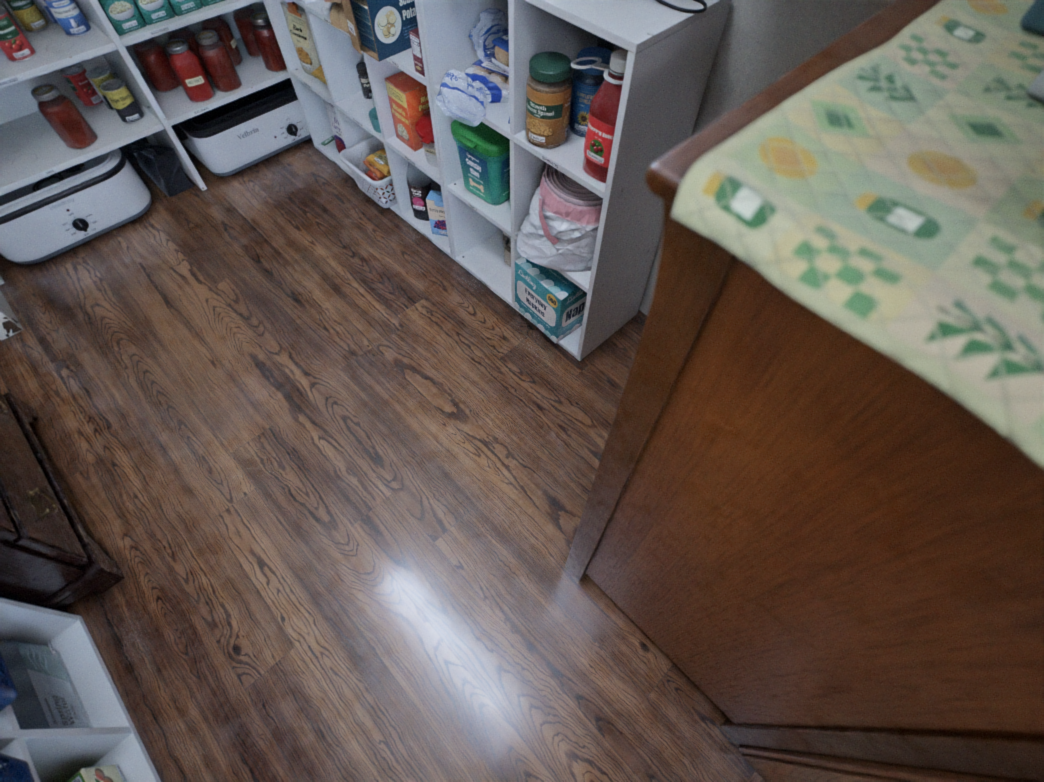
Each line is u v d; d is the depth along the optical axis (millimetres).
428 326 1697
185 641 1203
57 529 1163
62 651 1176
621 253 1339
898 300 294
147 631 1213
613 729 1120
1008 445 318
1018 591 375
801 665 692
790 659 706
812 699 729
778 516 533
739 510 580
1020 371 269
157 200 2014
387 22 1343
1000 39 459
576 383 1586
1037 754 451
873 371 355
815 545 517
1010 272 309
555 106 1110
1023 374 268
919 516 400
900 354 293
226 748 1096
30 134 1773
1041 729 439
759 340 413
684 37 941
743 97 1081
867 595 503
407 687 1158
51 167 1680
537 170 1367
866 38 464
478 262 1830
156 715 1126
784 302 375
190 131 1921
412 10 1369
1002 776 505
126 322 1696
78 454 1448
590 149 1092
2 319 1618
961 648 452
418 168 1653
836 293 305
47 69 1532
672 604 915
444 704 1141
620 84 970
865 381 365
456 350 1647
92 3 1509
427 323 1704
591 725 1123
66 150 1728
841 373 375
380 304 1745
